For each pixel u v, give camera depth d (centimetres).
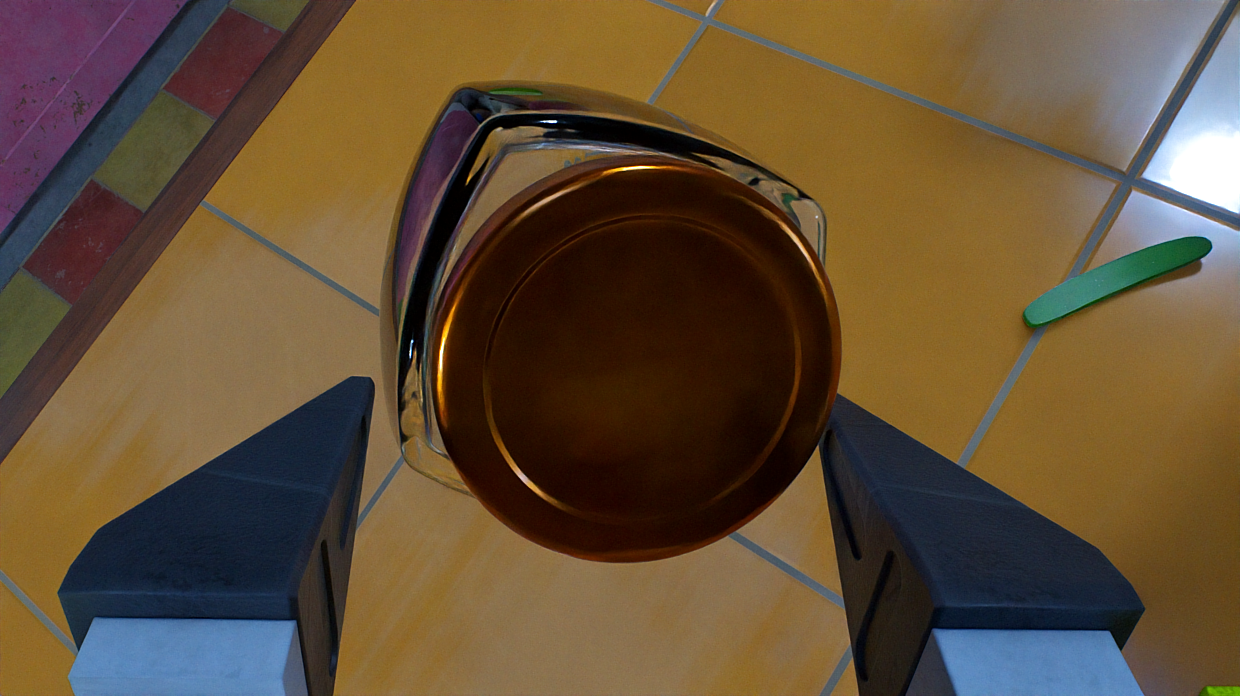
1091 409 37.7
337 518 14.2
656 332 14.8
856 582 15.3
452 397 14.4
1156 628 34.6
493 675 40.3
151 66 183.1
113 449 49.4
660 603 39.5
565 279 14.3
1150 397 37.3
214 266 51.8
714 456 15.5
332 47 55.0
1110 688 12.0
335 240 50.3
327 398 16.4
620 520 15.5
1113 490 36.5
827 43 46.5
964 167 42.5
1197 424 36.5
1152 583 35.1
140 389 50.3
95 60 171.6
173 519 12.8
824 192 43.9
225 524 12.8
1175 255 38.3
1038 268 40.1
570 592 40.7
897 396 39.9
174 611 11.7
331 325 48.5
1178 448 36.4
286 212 51.8
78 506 48.8
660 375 15.0
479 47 52.2
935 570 12.8
